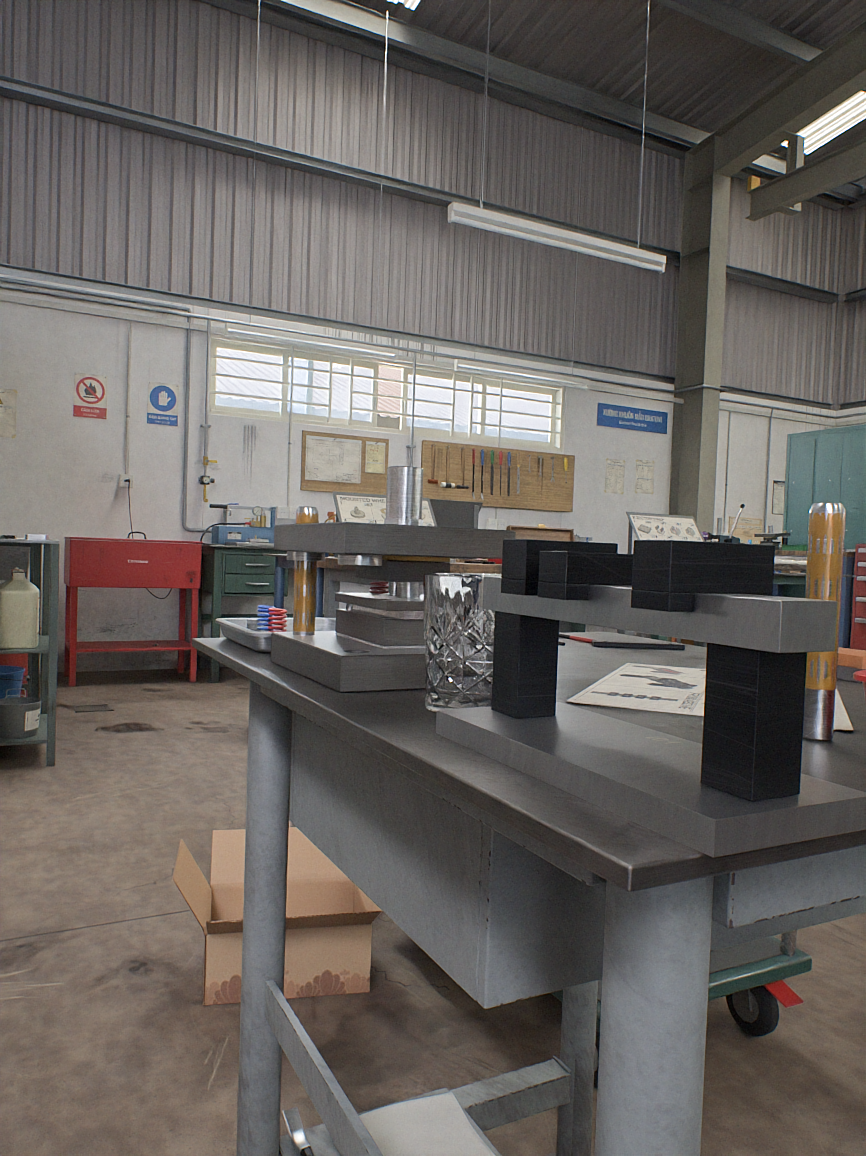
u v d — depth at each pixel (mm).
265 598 6008
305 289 6201
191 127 5662
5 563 3638
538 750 408
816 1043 1515
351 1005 1585
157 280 5701
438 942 612
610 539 7415
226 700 4640
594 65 6765
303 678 694
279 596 4048
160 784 2986
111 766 3201
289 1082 1351
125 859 2271
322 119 6176
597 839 323
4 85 5168
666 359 7822
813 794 346
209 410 5772
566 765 388
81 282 5419
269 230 6058
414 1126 1016
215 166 5845
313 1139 989
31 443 5270
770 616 322
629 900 374
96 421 5437
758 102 6909
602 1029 390
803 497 5960
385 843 697
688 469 7626
